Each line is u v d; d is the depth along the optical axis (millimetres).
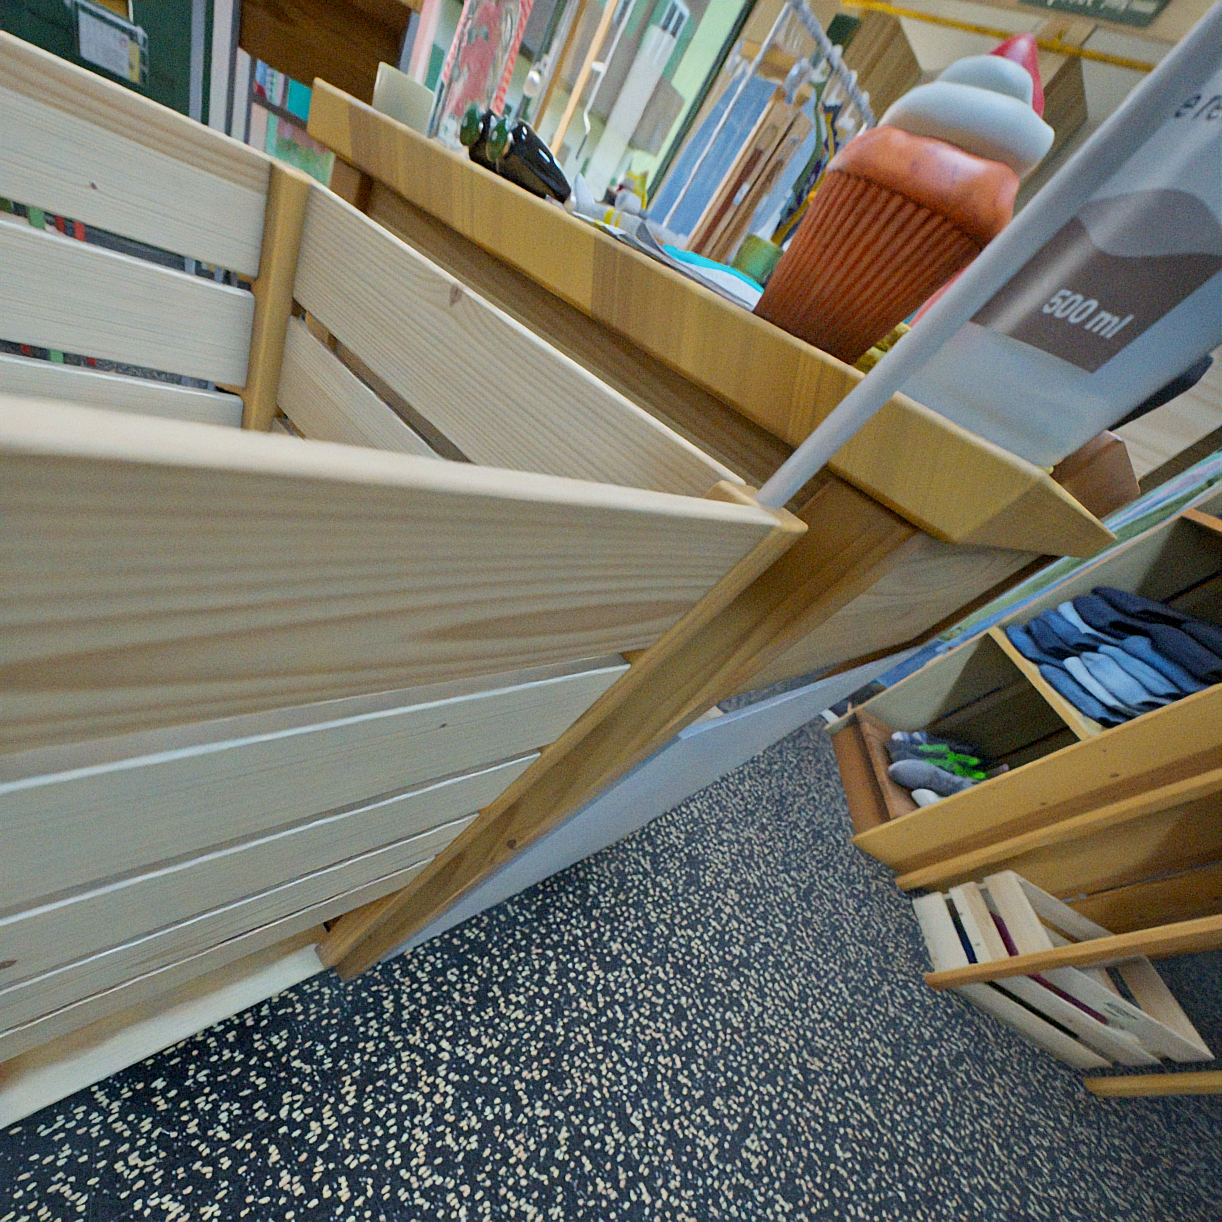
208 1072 702
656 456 233
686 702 288
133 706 110
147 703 111
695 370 233
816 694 514
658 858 1278
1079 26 2273
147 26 2320
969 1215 970
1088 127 2778
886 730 1930
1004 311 176
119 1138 631
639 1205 786
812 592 232
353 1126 721
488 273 323
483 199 288
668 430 229
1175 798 1146
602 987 997
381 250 324
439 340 308
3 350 1685
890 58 2972
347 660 133
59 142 306
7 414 63
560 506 122
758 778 1680
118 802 137
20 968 201
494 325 278
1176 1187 1202
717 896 1268
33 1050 561
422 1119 756
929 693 1850
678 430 265
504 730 239
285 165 354
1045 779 1299
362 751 184
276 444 84
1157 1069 1460
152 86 2466
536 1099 828
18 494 67
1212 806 1181
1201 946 1294
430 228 346
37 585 78
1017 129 166
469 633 151
